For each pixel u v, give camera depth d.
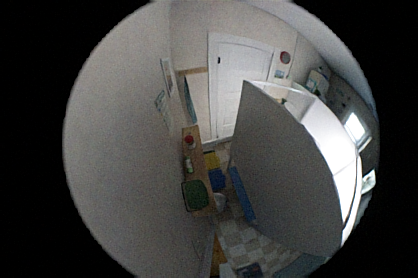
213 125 1.706
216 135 1.957
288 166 0.329
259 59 0.861
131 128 0.190
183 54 0.643
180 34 0.414
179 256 0.132
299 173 0.269
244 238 1.030
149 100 0.308
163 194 0.295
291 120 0.275
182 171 0.680
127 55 0.082
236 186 1.468
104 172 0.070
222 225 1.212
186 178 0.680
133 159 0.183
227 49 0.709
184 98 1.129
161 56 0.360
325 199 0.129
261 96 0.400
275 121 0.362
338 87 0.754
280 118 0.328
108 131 0.096
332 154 0.678
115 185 0.090
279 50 0.683
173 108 0.738
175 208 0.343
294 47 0.579
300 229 0.196
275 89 1.339
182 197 0.494
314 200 0.178
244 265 0.579
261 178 0.574
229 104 1.442
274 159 0.421
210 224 1.040
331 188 0.117
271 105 0.356
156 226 0.157
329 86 0.923
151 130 0.324
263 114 0.430
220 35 0.526
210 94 1.187
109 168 0.087
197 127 1.017
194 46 0.598
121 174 0.121
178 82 0.915
